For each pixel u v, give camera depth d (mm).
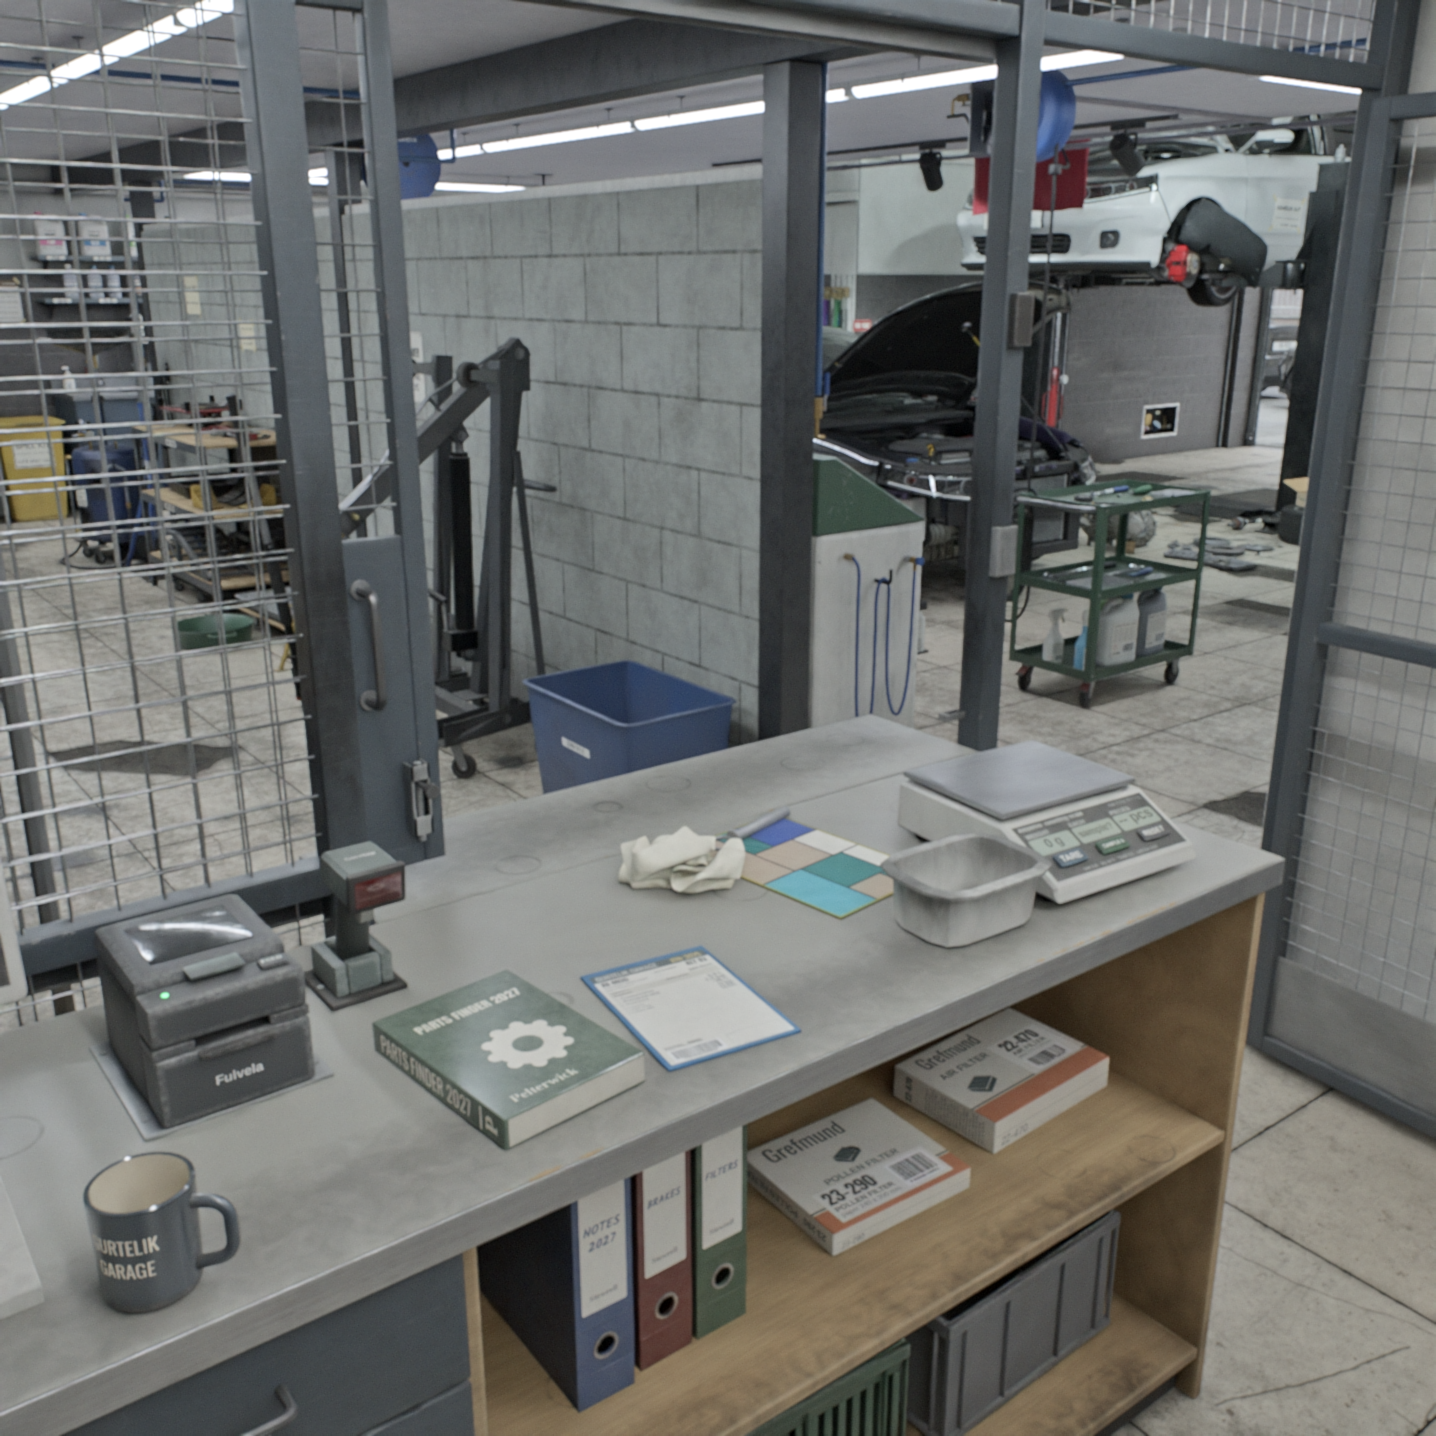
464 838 1992
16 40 4811
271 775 5012
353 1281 1142
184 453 8975
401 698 1745
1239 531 9878
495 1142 1288
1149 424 14118
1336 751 3083
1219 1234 2139
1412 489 2842
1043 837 1822
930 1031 1533
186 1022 1291
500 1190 1223
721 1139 1604
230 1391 1104
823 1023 1497
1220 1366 2294
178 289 1480
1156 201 9113
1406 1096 2903
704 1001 1534
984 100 5488
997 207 2121
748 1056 1433
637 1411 1561
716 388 4383
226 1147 1284
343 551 1651
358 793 1673
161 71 5507
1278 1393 2240
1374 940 3095
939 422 8596
